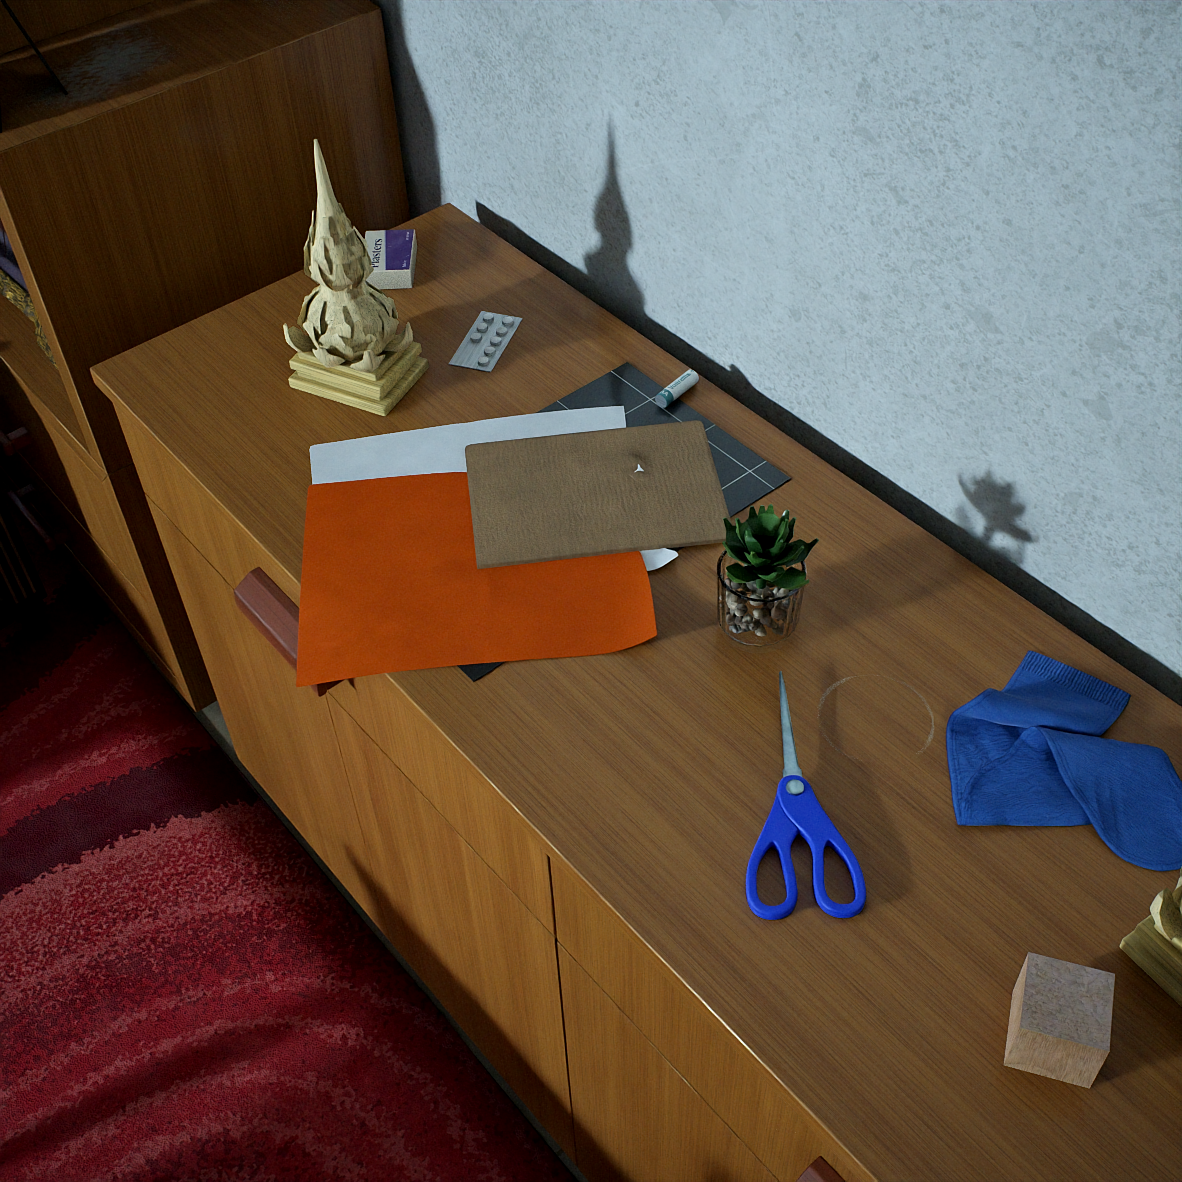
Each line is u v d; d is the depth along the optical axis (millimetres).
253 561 1251
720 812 984
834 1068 858
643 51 1194
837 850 953
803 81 1065
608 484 1203
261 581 1230
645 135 1248
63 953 1676
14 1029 1613
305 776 1529
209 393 1311
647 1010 1009
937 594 1116
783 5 1043
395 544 1167
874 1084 850
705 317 1312
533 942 1153
